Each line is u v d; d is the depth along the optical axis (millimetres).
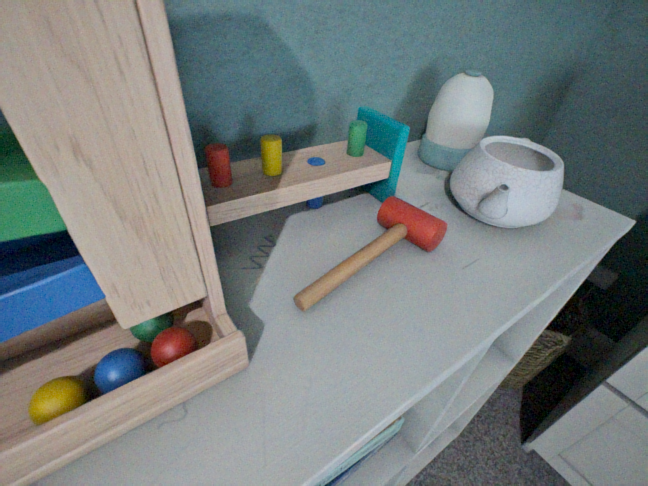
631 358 612
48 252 194
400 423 475
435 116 504
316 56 439
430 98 616
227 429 217
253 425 220
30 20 107
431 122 514
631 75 821
